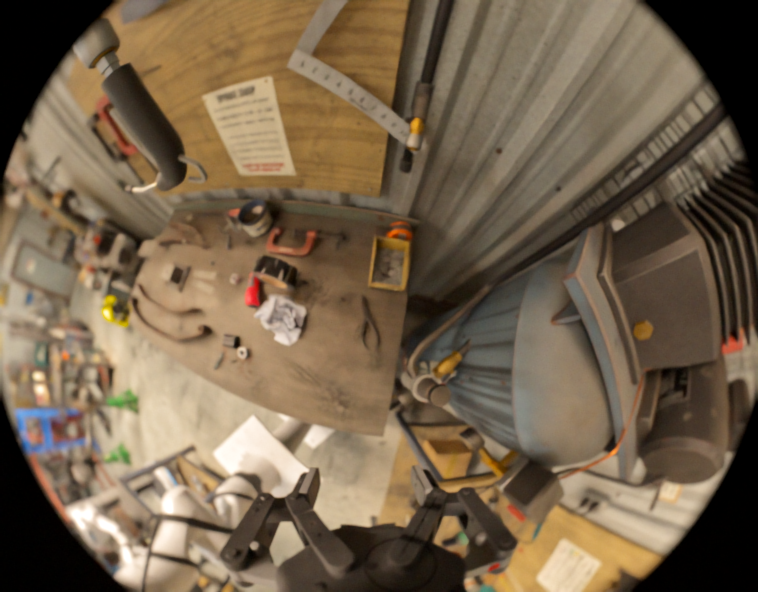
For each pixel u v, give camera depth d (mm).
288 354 479
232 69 127
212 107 192
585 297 127
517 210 461
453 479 409
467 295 1242
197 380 1056
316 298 536
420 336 876
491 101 208
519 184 374
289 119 269
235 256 550
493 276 906
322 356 488
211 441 896
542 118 179
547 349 202
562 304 209
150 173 312
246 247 564
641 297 81
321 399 450
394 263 561
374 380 481
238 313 495
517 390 221
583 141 175
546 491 104
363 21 90
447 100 224
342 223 621
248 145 321
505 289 385
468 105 234
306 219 616
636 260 83
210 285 509
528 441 186
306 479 86
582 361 160
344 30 104
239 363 449
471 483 352
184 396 976
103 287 406
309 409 437
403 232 548
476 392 337
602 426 115
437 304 1471
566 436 138
